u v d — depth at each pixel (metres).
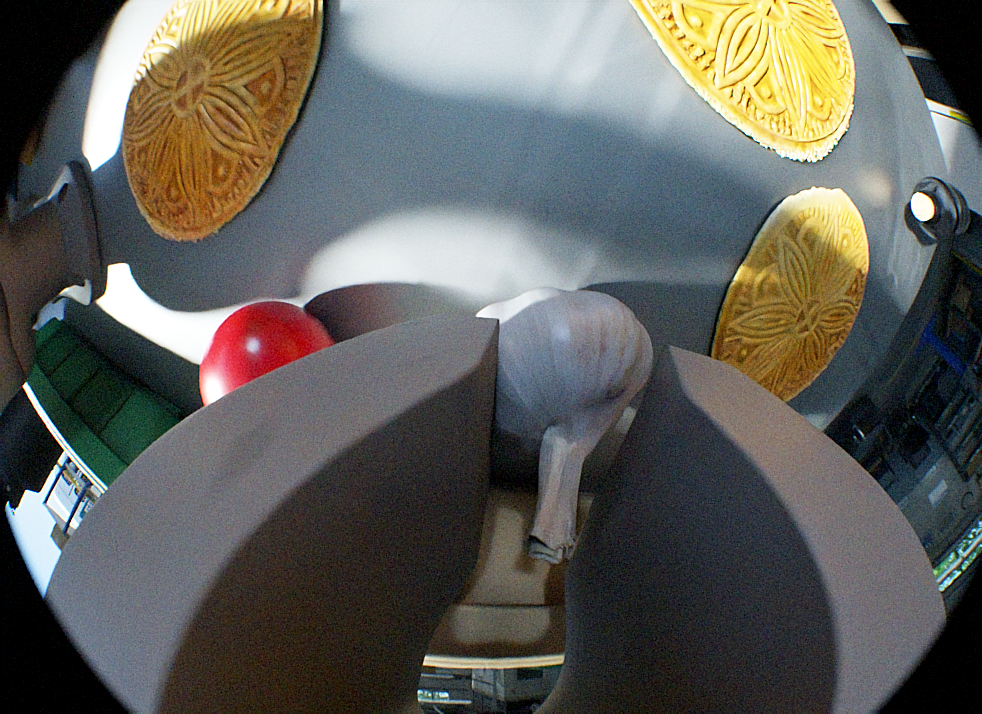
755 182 0.072
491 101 0.064
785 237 0.079
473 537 0.058
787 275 0.088
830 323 0.101
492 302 0.100
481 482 0.057
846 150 0.053
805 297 0.093
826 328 0.102
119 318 0.091
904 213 0.057
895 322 0.101
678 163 0.072
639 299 0.099
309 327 0.079
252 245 0.082
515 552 0.119
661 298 0.099
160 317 0.095
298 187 0.073
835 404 0.146
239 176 0.065
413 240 0.087
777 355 0.112
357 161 0.071
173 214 0.066
